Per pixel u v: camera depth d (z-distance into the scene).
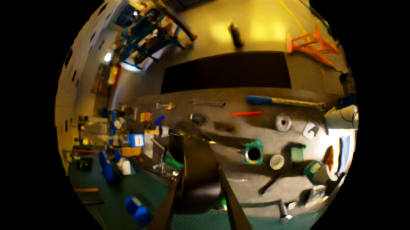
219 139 0.524
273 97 0.426
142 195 0.463
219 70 1.567
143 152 0.821
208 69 1.660
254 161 0.281
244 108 0.486
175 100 0.691
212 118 0.555
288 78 1.083
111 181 0.438
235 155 0.477
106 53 4.332
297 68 1.012
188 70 1.856
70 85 1.309
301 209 0.222
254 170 0.424
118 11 2.401
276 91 0.420
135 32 1.361
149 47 1.711
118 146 0.982
